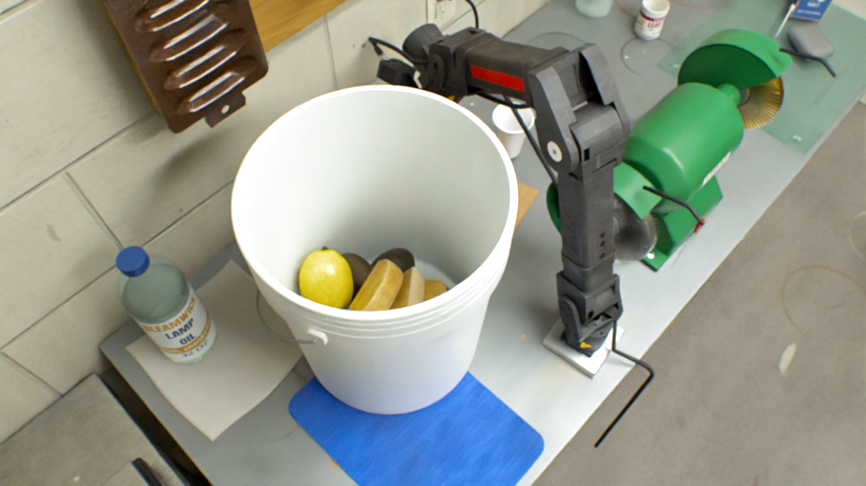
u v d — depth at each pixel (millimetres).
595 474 1789
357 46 1057
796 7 1360
